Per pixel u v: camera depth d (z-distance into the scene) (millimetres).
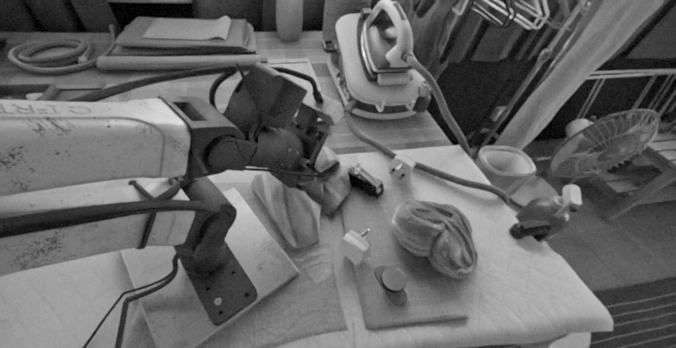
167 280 385
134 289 385
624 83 1886
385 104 717
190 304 390
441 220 463
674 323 1300
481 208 557
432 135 737
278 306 409
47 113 190
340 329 393
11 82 786
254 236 467
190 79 853
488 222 535
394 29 740
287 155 380
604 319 436
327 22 982
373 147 692
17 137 173
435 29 886
